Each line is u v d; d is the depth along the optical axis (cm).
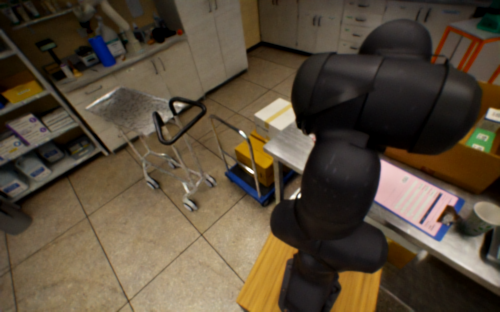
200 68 297.5
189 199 200.0
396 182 93.5
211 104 316.5
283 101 189.7
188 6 250.6
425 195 87.9
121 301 161.7
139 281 169.2
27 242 206.2
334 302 69.6
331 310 69.0
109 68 220.6
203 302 154.0
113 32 225.7
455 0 213.5
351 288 72.1
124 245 190.6
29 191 233.8
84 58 226.1
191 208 197.7
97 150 262.1
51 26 222.6
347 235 37.9
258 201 185.1
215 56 304.9
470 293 118.3
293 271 69.1
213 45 295.0
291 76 336.9
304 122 31.6
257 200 185.5
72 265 185.2
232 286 158.1
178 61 268.0
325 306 69.1
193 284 162.5
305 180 32.8
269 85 328.6
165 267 173.5
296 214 43.0
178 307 154.1
